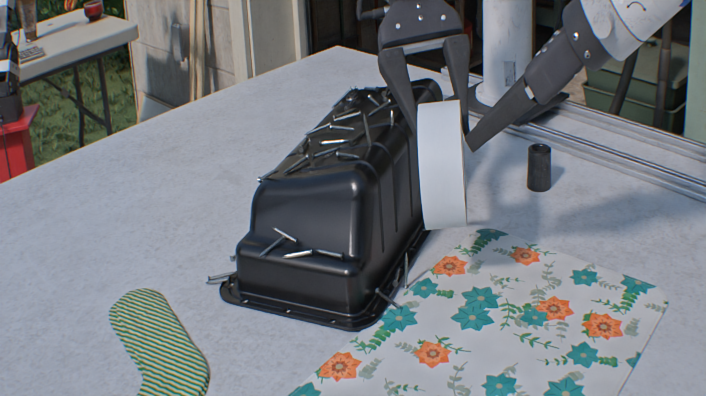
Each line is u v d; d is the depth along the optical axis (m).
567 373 0.758
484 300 0.884
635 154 1.206
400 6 0.910
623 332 0.805
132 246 1.069
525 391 0.742
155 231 1.103
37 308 0.943
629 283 0.885
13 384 0.808
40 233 1.127
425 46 0.910
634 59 1.975
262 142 1.362
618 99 1.985
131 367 0.828
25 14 2.599
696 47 2.151
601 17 0.629
